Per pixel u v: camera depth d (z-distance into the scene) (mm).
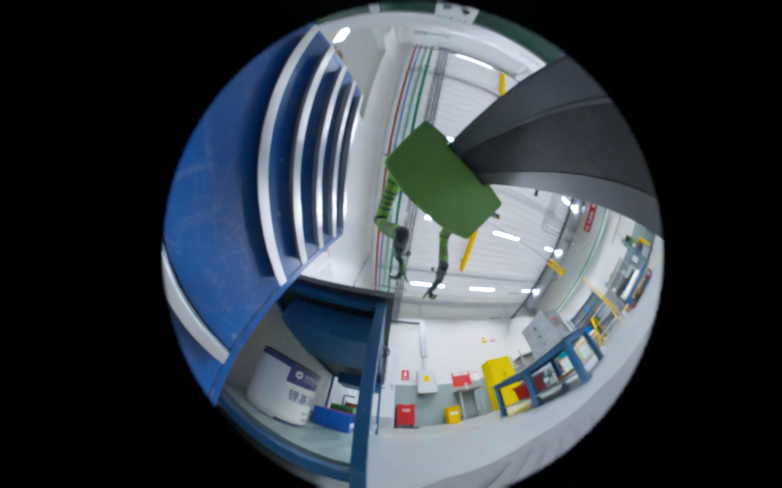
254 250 159
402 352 3636
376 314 502
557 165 138
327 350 530
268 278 201
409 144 461
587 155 64
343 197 503
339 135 306
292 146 183
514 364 3181
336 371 1222
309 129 207
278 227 221
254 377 169
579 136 56
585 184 101
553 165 148
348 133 385
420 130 433
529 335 1382
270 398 145
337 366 1097
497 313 5617
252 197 132
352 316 559
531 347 1261
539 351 1103
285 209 232
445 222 615
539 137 128
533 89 57
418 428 1416
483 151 325
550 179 183
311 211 341
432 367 3291
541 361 896
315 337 471
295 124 157
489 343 4142
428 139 451
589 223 3010
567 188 151
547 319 1176
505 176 341
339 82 165
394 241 618
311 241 370
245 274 137
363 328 519
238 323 103
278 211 211
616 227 1524
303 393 269
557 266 982
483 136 261
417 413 2012
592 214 2788
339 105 259
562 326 1076
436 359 3546
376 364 329
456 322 5004
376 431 742
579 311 2991
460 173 516
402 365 3247
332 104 201
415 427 1413
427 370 3190
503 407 1008
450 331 4589
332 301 531
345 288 549
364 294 561
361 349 490
